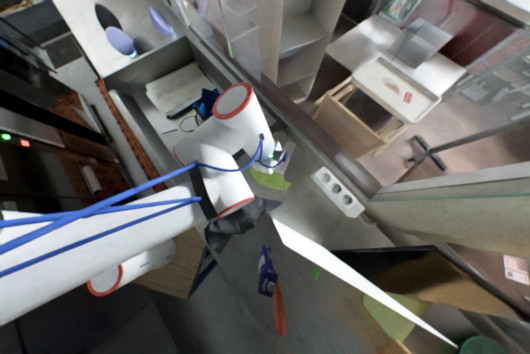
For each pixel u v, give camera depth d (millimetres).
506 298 162
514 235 203
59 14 1669
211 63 536
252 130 203
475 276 168
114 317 705
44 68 1606
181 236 590
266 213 433
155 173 1292
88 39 667
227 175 189
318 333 354
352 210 394
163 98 587
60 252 100
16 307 105
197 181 172
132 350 681
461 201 229
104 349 613
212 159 191
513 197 179
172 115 565
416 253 197
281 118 519
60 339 542
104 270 136
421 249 189
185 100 584
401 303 368
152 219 143
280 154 295
